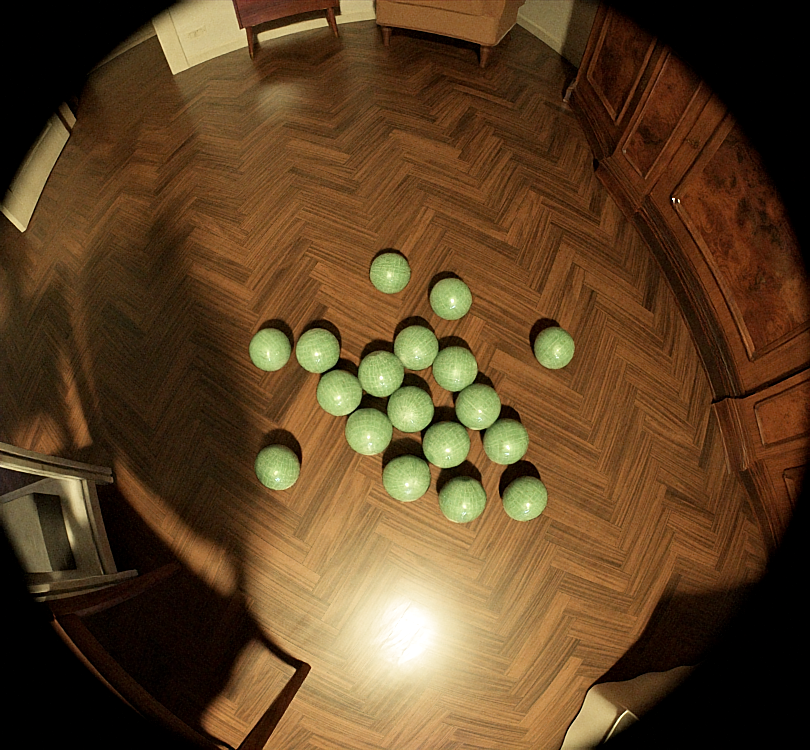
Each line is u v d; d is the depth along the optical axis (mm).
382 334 920
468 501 711
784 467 579
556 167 1104
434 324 927
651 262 994
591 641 679
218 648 685
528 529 781
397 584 751
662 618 675
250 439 848
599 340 914
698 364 892
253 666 674
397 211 1032
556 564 752
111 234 1057
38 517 532
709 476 791
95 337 934
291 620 720
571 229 1020
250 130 1180
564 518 785
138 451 834
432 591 744
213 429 854
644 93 695
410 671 680
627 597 710
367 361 805
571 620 704
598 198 1066
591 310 939
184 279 980
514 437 746
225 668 666
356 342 915
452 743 597
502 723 614
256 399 876
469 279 964
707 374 868
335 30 1391
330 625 719
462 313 867
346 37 1448
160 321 942
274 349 815
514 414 861
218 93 1304
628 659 646
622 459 821
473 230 1011
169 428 853
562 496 801
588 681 638
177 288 972
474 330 922
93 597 438
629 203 991
